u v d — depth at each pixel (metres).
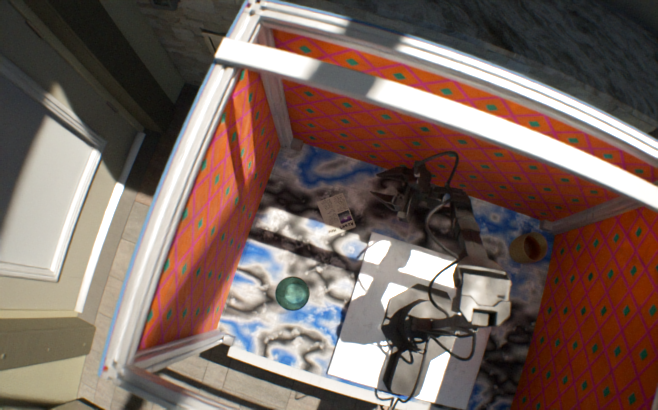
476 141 0.828
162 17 1.429
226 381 1.701
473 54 1.129
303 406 1.685
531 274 1.113
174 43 1.603
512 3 1.053
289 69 0.548
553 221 1.116
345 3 1.057
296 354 1.062
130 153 1.897
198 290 0.820
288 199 1.150
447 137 0.857
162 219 0.525
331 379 1.052
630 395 0.582
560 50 1.023
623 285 0.732
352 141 1.056
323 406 1.686
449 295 1.090
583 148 0.686
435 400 1.028
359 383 1.039
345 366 1.047
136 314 0.491
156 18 1.438
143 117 1.764
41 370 1.338
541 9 1.054
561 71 1.007
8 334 1.090
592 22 1.055
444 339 0.986
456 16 1.034
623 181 0.523
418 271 1.103
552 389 0.863
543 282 1.108
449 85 0.667
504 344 1.071
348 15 1.151
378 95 0.541
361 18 1.143
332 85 0.544
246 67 0.558
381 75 0.710
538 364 0.980
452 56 0.575
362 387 1.045
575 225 1.010
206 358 1.721
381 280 1.097
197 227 0.712
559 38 1.033
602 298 0.797
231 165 0.796
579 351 0.815
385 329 1.061
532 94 0.566
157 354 0.605
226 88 0.564
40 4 0.912
